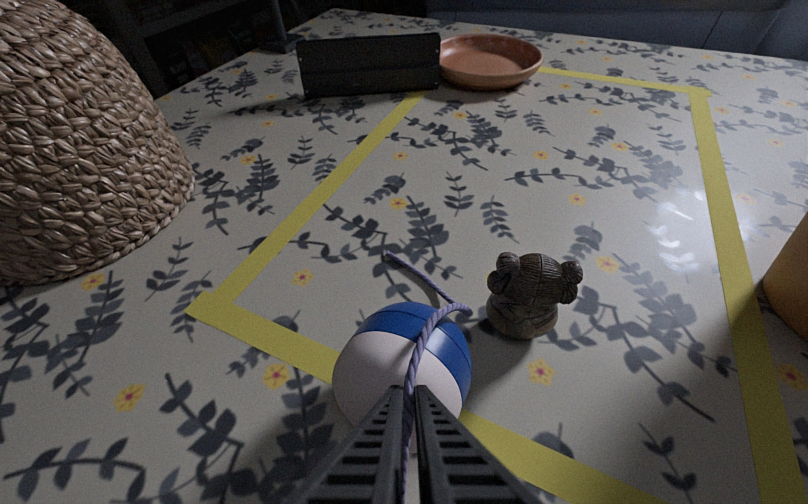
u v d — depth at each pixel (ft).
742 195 1.077
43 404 0.715
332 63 1.497
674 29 2.101
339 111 1.503
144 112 0.955
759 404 0.676
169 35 5.296
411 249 0.967
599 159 1.222
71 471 0.634
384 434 0.283
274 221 1.057
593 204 1.069
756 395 0.687
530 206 1.071
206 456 0.644
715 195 1.079
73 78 0.779
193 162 1.277
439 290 0.853
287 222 1.051
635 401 0.687
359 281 0.899
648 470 0.611
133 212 0.938
